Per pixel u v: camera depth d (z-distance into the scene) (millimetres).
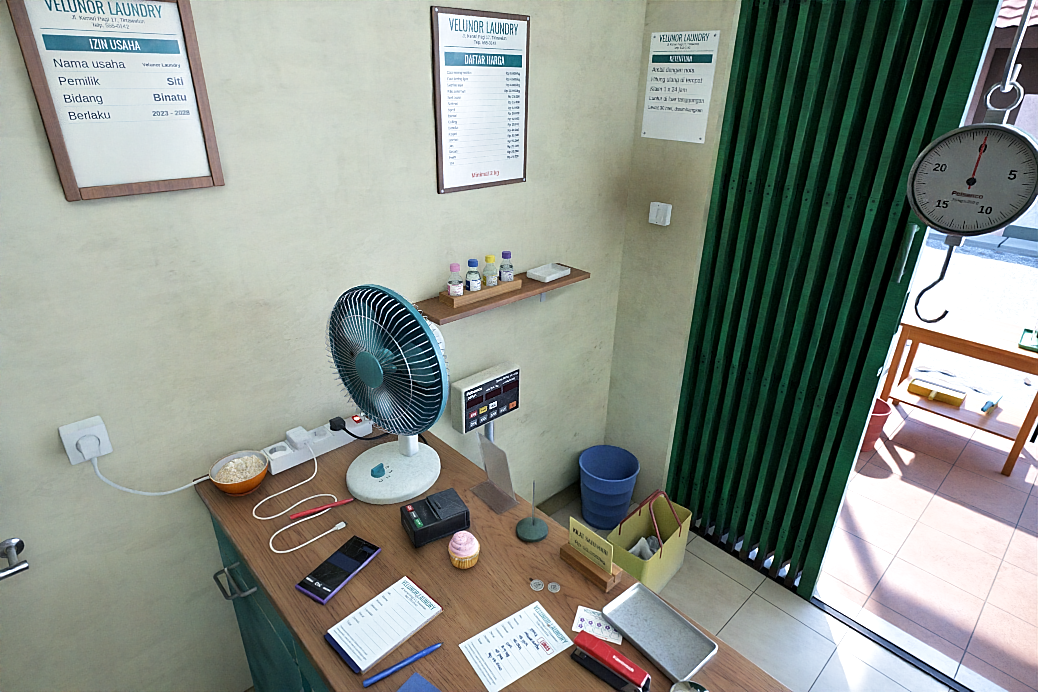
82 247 1096
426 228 1618
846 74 1651
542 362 2165
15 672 1252
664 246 2142
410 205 1559
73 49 989
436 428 1893
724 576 2243
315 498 1322
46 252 1061
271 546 1183
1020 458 2981
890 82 1575
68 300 1107
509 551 1187
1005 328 2929
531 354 2106
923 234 1569
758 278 1973
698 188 1981
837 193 1723
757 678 947
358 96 1367
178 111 1119
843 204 1777
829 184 1710
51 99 985
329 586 1087
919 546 2407
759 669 962
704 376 2213
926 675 1887
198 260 1242
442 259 1691
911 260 1606
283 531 1226
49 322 1098
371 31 1340
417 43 1426
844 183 1738
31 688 1285
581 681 937
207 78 1148
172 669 1510
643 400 2419
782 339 1981
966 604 2145
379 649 971
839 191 1739
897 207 1600
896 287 1651
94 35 1002
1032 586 2227
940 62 1450
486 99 1604
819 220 1757
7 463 1123
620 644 998
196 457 1375
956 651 1968
